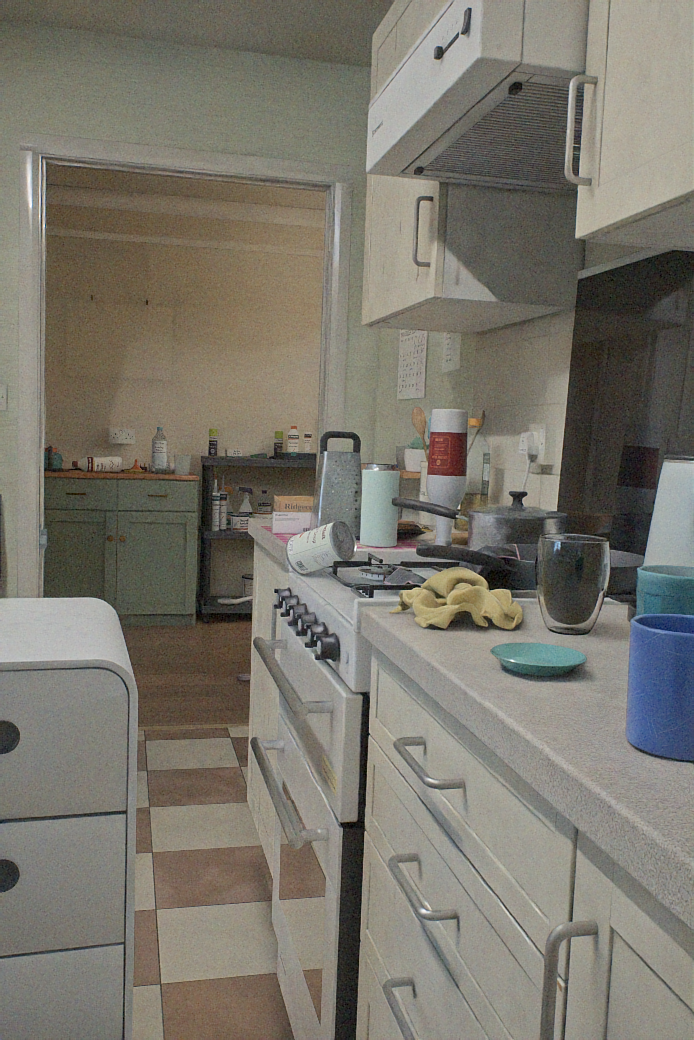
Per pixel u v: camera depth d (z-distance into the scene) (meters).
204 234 5.586
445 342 2.782
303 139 3.387
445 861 0.980
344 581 1.611
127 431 5.570
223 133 3.322
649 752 0.708
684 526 1.152
